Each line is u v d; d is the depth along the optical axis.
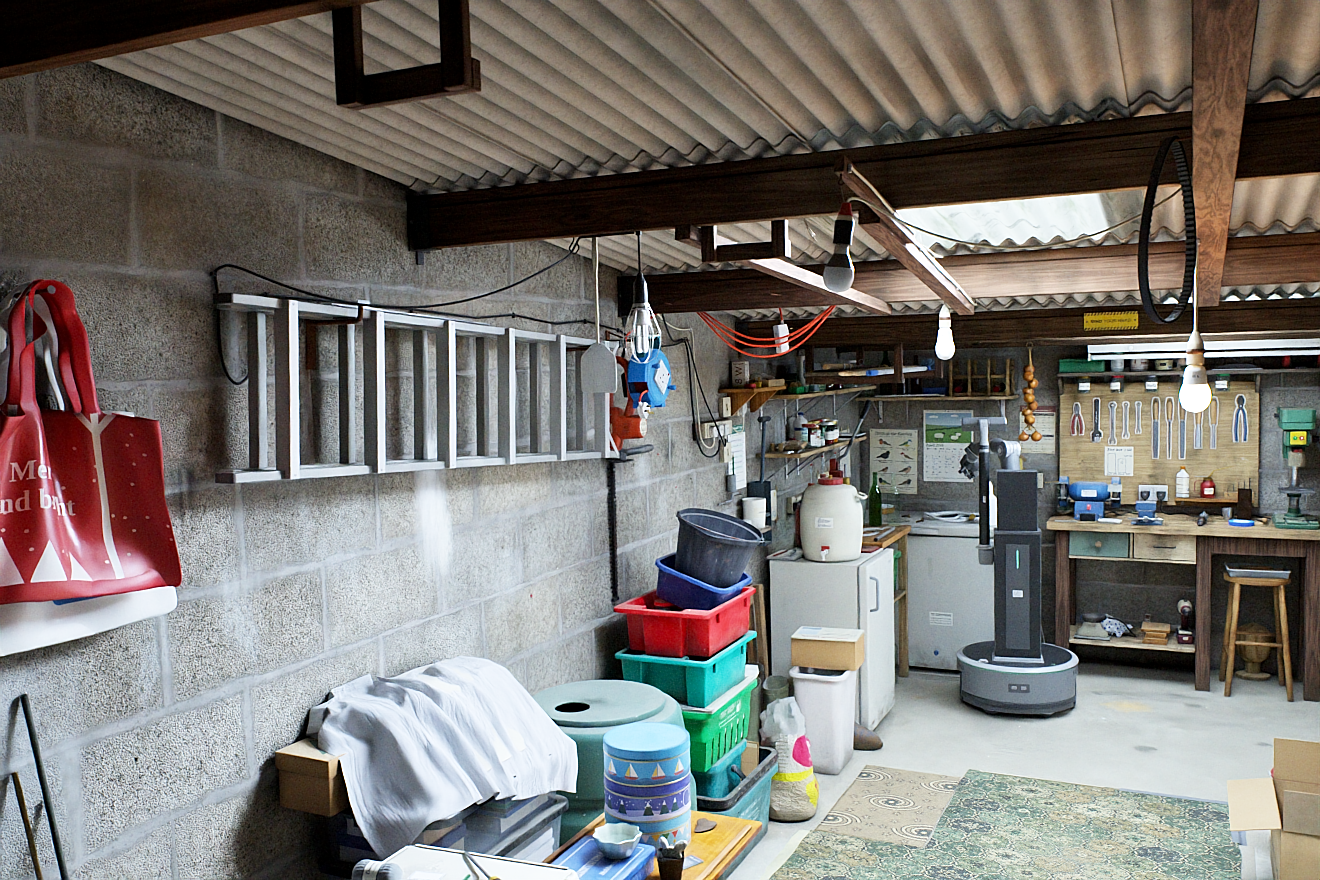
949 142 2.379
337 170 2.736
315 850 2.687
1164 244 3.298
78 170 2.102
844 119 2.380
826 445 5.709
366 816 2.503
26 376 1.924
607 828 2.592
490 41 1.970
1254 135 2.131
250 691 2.497
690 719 3.803
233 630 2.452
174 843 2.314
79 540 2.017
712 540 3.809
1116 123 2.236
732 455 5.013
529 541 3.545
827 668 4.898
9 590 1.847
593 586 3.923
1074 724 5.408
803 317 4.985
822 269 3.754
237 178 2.450
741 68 2.072
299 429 2.628
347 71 1.495
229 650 2.442
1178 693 5.846
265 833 2.542
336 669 2.749
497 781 2.654
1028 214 3.058
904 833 4.216
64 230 2.077
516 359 3.467
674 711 3.253
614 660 4.074
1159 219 3.172
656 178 2.682
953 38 1.934
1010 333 4.607
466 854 2.355
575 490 3.805
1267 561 6.109
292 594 2.613
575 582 3.809
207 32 1.575
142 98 2.228
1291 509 5.826
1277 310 4.184
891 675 5.600
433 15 1.844
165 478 2.287
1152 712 5.553
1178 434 6.197
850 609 5.220
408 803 2.507
